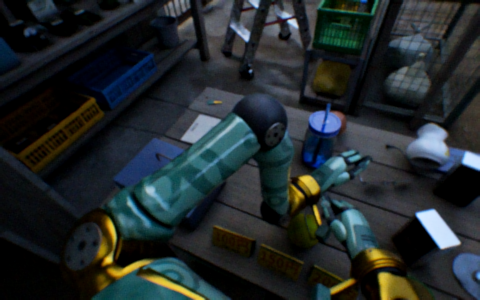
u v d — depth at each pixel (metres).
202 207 0.580
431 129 0.621
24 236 0.568
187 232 0.584
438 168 0.612
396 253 0.531
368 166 0.676
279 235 0.569
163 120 1.910
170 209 0.276
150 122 1.903
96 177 1.597
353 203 0.610
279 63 2.334
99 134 1.848
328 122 0.595
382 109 1.749
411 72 1.686
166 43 2.165
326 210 0.408
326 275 0.467
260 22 1.927
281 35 2.600
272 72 2.245
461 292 0.481
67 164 1.679
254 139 0.296
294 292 0.494
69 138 1.489
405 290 0.287
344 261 0.526
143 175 0.608
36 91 1.635
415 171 0.623
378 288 0.285
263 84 2.137
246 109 0.297
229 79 2.209
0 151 0.481
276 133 0.305
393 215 0.585
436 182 0.634
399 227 0.566
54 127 1.398
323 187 0.486
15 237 0.552
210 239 0.571
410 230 0.483
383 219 0.580
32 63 1.127
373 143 0.728
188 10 2.882
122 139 1.803
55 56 1.200
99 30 1.356
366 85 1.625
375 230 0.564
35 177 0.551
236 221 0.596
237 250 0.541
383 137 0.741
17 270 1.256
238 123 0.295
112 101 1.696
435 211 0.463
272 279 0.511
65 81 1.691
